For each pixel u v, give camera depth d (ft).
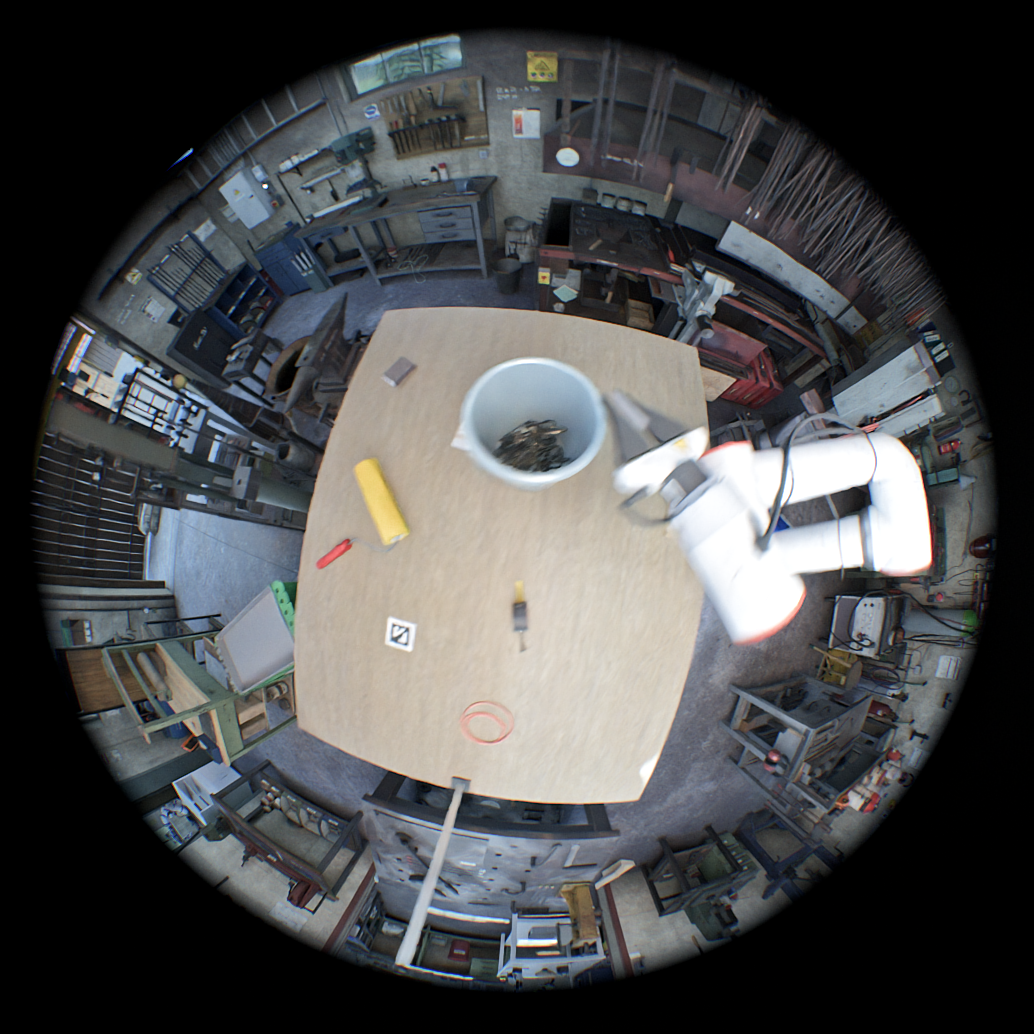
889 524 0.574
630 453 0.866
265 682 2.992
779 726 2.605
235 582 5.446
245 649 2.882
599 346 2.779
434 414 2.690
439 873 1.837
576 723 2.140
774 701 3.835
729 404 5.802
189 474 2.753
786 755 2.230
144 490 2.082
